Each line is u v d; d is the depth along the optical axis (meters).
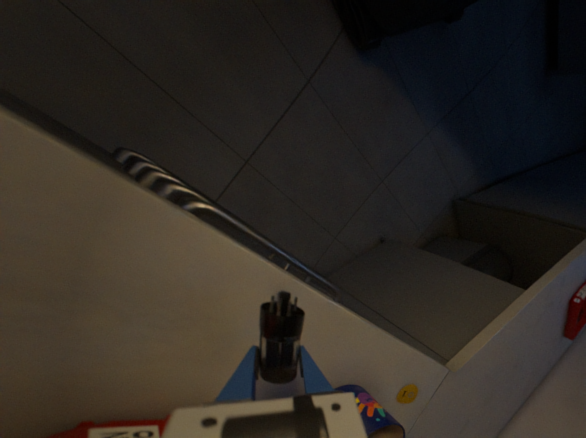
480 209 1.147
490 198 1.135
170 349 0.149
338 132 0.669
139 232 0.122
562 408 1.162
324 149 0.667
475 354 0.561
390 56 0.665
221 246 0.145
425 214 1.134
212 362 0.172
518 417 1.152
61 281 0.118
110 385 0.140
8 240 0.110
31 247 0.112
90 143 0.366
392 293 0.743
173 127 0.483
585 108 1.560
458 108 0.919
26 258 0.113
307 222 0.753
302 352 0.180
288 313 0.151
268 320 0.142
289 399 0.127
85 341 0.128
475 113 0.991
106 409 0.144
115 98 0.451
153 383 0.151
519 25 0.913
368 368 0.333
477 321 0.644
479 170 1.220
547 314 0.805
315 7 0.546
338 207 0.809
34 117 0.279
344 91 0.628
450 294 0.715
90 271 0.120
